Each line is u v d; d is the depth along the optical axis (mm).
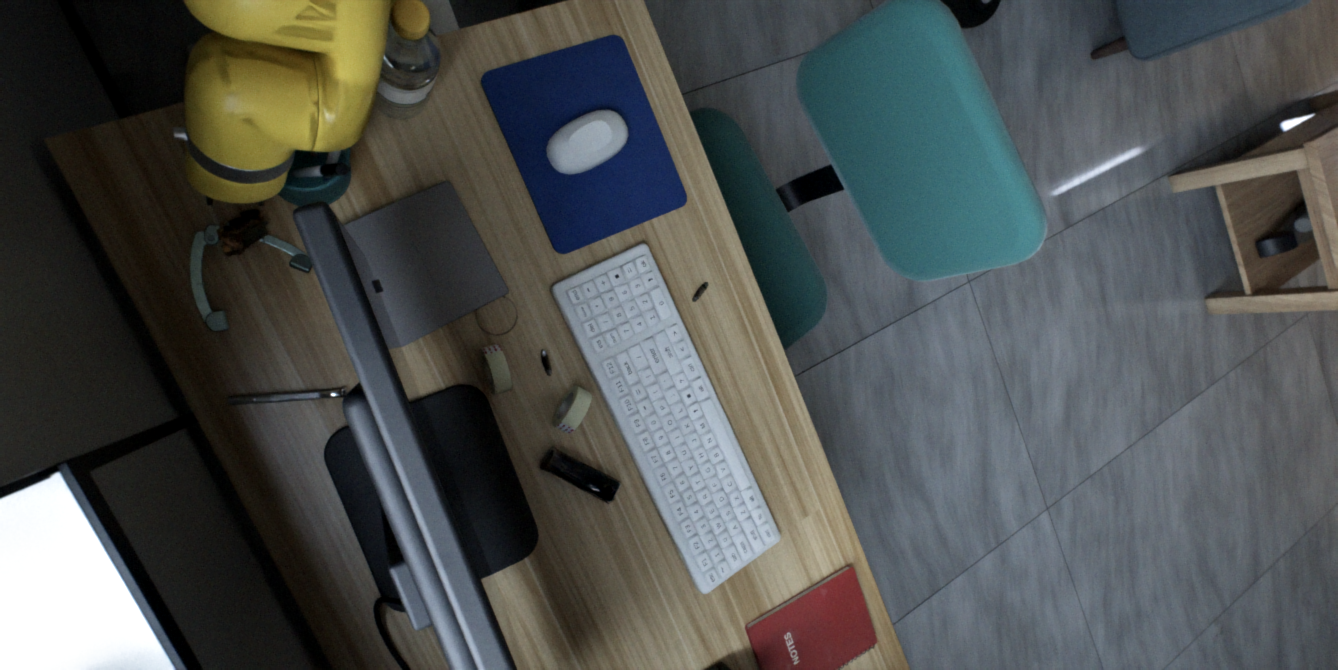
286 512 777
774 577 1010
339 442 787
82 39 1258
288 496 778
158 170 735
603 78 916
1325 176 2096
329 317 795
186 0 476
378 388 421
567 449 898
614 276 900
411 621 545
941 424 2079
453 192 834
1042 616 2229
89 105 1075
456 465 834
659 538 944
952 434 2095
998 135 987
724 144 1300
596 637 910
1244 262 2416
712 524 948
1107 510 2347
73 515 441
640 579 933
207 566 616
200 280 739
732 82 1826
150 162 732
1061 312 2273
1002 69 2186
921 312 2054
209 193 621
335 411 797
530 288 882
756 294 1003
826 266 1930
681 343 937
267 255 772
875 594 1077
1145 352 2427
